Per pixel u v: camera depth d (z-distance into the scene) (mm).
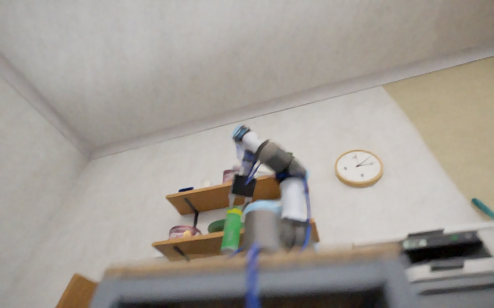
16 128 1920
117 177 2150
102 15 1672
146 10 1649
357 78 1952
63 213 2031
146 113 2223
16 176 1847
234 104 2147
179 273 305
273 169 729
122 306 313
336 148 1604
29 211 1880
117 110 2205
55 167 2156
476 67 1716
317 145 1675
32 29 1739
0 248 1656
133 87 2046
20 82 1993
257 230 521
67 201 2134
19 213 1812
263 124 2026
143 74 1966
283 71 1934
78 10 1652
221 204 1525
